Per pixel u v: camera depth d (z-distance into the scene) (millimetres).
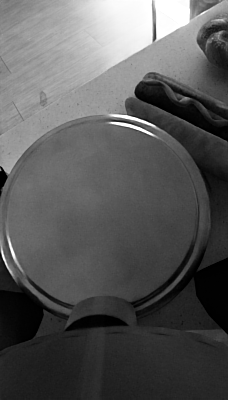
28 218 113
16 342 93
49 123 314
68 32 1594
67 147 120
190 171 98
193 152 209
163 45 304
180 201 94
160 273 86
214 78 264
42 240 107
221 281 79
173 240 89
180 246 87
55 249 103
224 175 200
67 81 1438
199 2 922
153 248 91
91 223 103
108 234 99
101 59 1423
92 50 1471
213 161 200
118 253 95
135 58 311
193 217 89
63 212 108
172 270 85
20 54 1650
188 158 100
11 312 96
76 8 1668
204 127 210
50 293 96
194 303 190
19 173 122
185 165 100
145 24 1424
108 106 297
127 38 1424
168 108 227
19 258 106
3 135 329
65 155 119
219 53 250
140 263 90
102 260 96
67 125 125
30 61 1595
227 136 198
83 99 312
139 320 200
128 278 90
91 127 120
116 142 113
